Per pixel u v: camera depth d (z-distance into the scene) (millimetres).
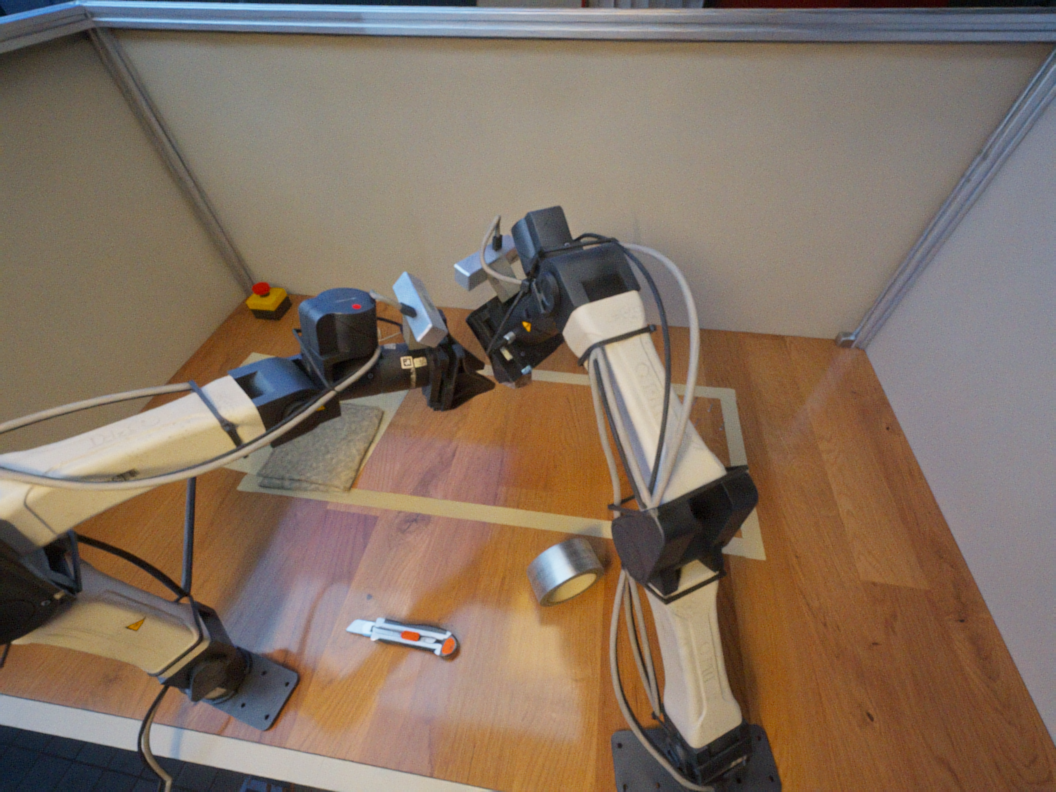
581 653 656
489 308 548
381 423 938
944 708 608
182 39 813
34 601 352
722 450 882
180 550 768
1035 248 675
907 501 805
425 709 615
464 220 994
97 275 862
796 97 741
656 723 601
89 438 365
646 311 1103
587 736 593
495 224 499
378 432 923
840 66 704
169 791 557
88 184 832
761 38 670
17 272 745
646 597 705
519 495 824
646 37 689
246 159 964
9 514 320
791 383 993
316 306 437
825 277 968
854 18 640
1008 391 692
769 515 791
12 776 1208
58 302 804
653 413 364
